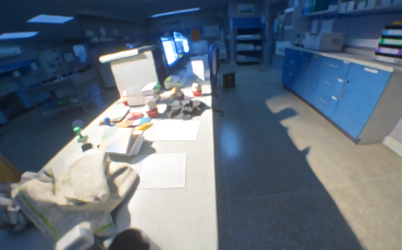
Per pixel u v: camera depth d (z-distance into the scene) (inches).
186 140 22.79
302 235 29.61
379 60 41.69
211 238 10.76
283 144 59.51
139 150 21.71
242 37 188.50
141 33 282.01
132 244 9.48
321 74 68.29
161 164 18.82
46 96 179.93
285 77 110.16
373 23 48.56
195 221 12.19
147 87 34.79
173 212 13.09
